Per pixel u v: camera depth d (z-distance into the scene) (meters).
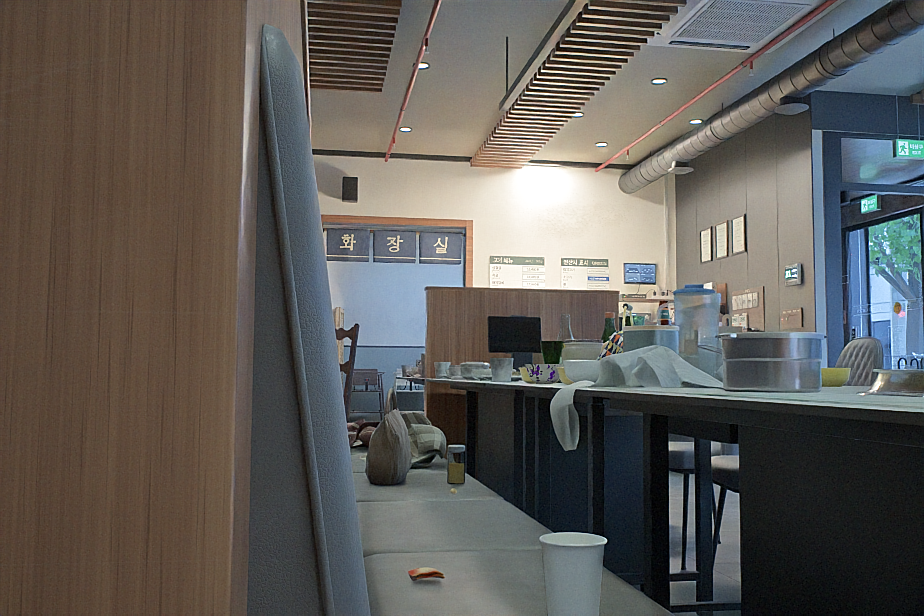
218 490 0.262
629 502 2.990
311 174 0.351
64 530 0.254
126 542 0.257
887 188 6.565
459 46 5.680
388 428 2.366
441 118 7.293
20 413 0.254
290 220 0.336
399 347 10.413
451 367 3.296
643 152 8.367
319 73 5.908
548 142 8.028
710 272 8.110
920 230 7.892
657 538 1.694
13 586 0.251
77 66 0.264
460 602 1.164
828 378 2.058
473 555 1.449
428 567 1.367
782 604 1.237
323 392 0.336
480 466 3.524
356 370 10.165
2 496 0.252
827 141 6.508
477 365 2.990
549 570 1.014
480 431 3.538
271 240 0.333
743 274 7.478
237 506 0.274
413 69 5.912
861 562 1.060
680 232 8.803
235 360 0.266
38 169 0.260
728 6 4.913
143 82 0.267
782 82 5.728
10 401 0.254
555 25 4.275
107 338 0.260
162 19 0.269
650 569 1.690
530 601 1.181
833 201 6.482
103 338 0.259
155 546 0.258
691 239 8.539
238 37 0.273
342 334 5.612
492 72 6.168
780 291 6.874
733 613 2.743
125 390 0.260
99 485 0.256
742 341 1.244
